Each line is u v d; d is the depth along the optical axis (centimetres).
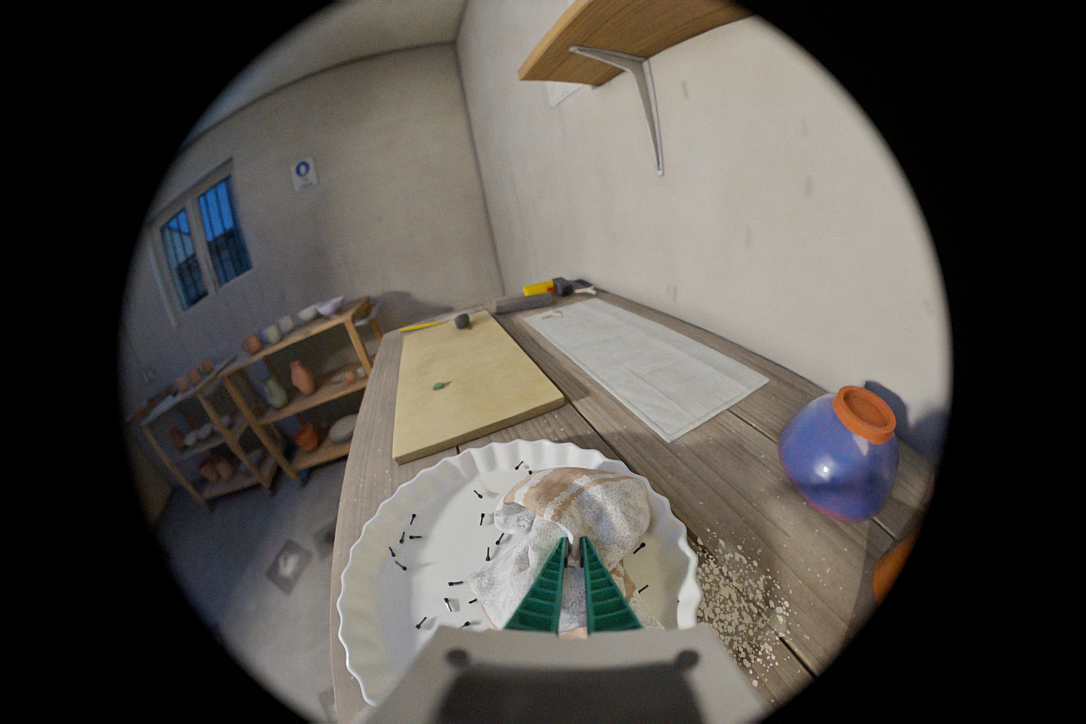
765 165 24.9
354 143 115.3
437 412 37.4
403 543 21.3
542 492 18.2
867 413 14.9
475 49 84.6
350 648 11.0
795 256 27.0
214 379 102.7
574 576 14.7
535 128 75.9
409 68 102.3
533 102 69.2
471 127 136.6
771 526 16.6
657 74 30.6
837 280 22.1
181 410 111.0
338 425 161.8
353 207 133.8
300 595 76.8
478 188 157.6
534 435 33.0
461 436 33.0
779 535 15.7
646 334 49.8
